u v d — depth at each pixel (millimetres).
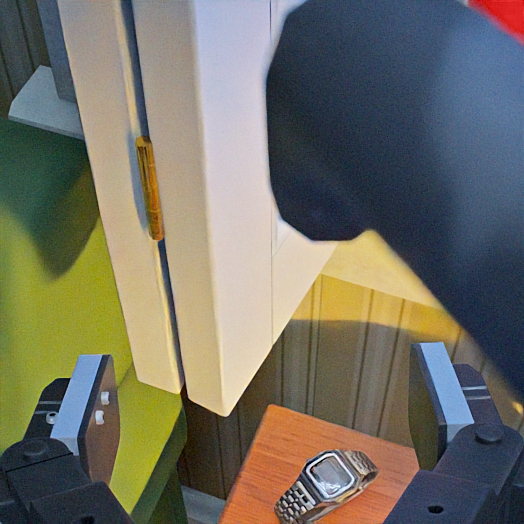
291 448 653
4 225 482
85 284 556
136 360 447
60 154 504
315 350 759
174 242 358
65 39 295
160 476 695
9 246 481
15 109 593
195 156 312
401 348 713
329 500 588
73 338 561
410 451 651
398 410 784
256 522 622
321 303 706
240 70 307
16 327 505
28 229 483
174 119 303
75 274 538
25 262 484
